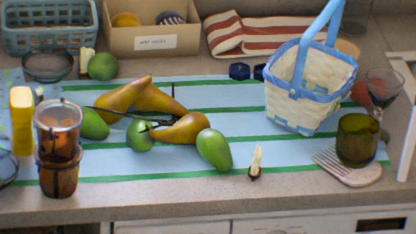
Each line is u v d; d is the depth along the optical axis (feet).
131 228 6.694
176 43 7.664
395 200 6.791
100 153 6.818
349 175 6.770
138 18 7.983
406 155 6.670
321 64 7.339
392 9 8.369
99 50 7.731
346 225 6.973
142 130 6.665
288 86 6.839
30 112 6.372
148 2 7.919
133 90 6.968
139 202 6.484
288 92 6.881
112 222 6.735
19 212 6.355
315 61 7.347
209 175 6.719
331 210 6.881
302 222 6.894
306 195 6.645
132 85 6.978
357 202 6.748
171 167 6.754
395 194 6.760
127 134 6.793
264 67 7.637
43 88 7.216
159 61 7.672
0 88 7.268
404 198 6.793
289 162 6.872
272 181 6.719
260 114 7.253
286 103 6.951
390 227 7.044
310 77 7.403
